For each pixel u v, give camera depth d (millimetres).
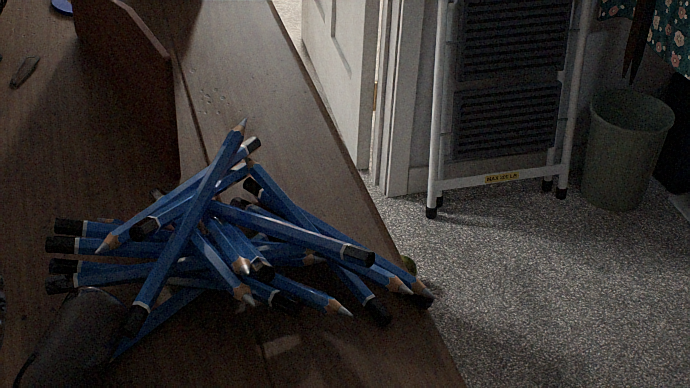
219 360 559
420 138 2531
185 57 859
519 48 2350
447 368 561
